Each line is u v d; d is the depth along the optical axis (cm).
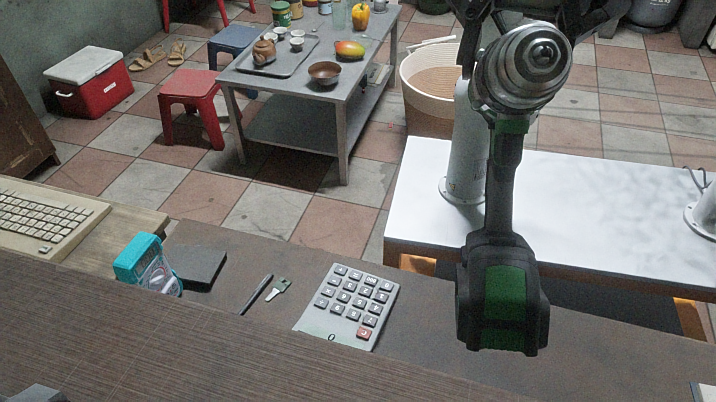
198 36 316.7
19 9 228.4
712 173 120.0
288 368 15.8
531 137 232.6
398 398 15.0
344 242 186.2
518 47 25.2
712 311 161.8
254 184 211.1
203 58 294.9
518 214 110.8
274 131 215.7
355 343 71.0
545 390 67.6
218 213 198.6
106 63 244.9
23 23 231.7
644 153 222.6
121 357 16.1
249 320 17.1
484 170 107.8
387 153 225.4
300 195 205.7
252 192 207.5
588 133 234.3
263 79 188.3
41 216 90.1
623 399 66.5
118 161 224.1
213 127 220.8
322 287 78.8
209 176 215.4
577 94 259.5
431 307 77.6
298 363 15.9
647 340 72.9
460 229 107.7
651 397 66.7
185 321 17.1
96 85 242.8
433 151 127.9
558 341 73.0
